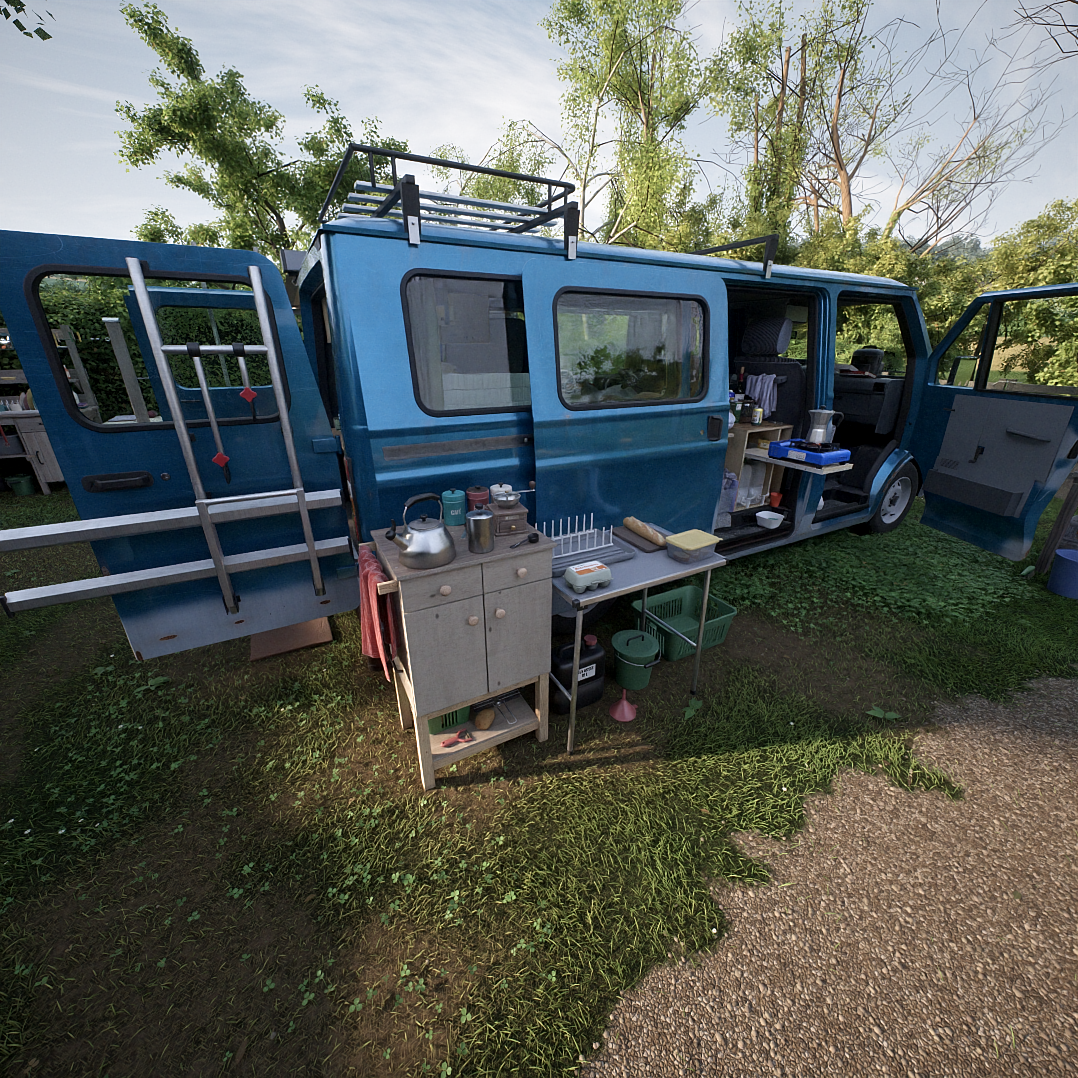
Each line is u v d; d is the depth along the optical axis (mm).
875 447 3770
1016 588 3157
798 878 1454
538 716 1904
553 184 2014
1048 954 1277
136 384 4032
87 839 1548
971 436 3078
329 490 1801
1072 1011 1168
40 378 1391
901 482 3971
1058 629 2740
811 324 2886
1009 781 1782
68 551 3721
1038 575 3384
